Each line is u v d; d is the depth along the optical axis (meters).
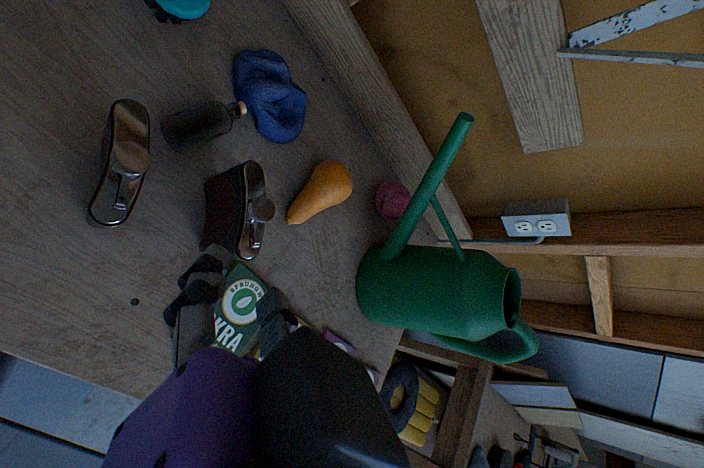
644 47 0.368
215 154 0.363
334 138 0.506
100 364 0.278
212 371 0.072
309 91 0.469
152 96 0.314
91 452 0.314
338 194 0.432
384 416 0.077
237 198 0.284
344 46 0.444
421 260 0.469
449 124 0.600
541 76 0.359
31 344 0.244
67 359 0.261
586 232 0.588
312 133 0.472
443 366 1.938
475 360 1.012
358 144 0.548
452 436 0.925
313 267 0.469
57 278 0.258
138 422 0.071
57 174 0.259
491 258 0.434
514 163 0.603
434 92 0.559
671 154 0.451
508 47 0.351
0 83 0.233
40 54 0.250
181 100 0.335
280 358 0.078
